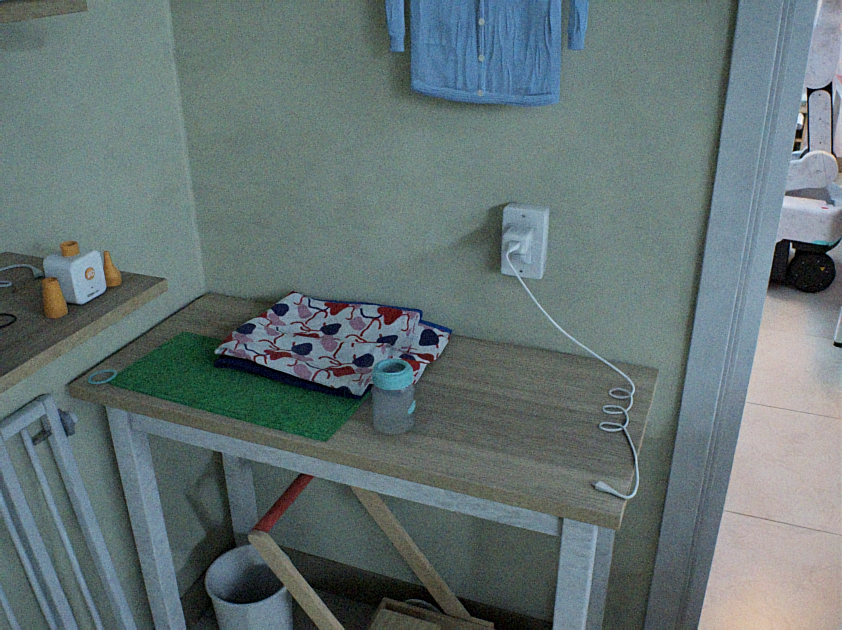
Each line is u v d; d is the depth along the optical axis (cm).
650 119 118.7
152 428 133.7
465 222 137.2
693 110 115.9
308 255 152.3
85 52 125.8
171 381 130.9
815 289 337.3
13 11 84.5
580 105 121.8
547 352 139.3
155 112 143.6
